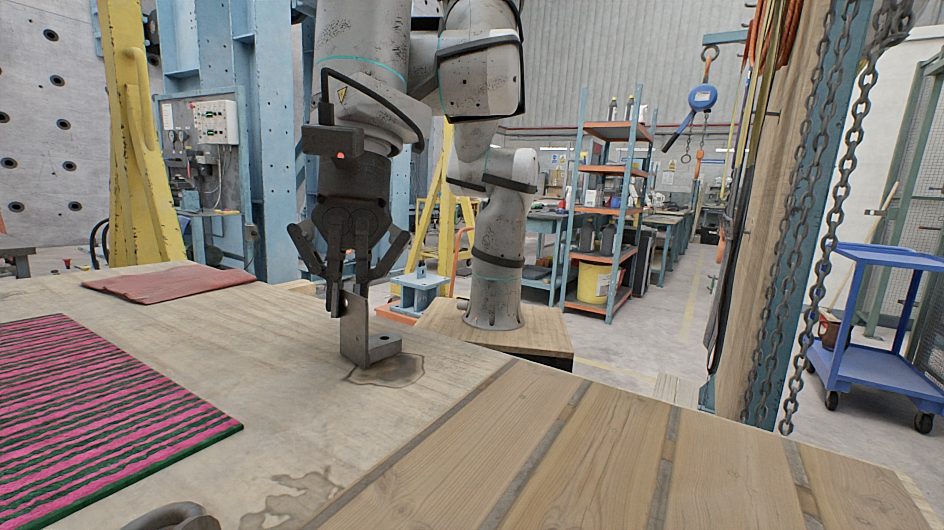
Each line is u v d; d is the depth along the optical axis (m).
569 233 3.414
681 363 2.649
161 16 3.637
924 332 2.565
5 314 0.497
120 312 0.526
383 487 0.252
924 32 3.327
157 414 0.309
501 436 0.310
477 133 0.866
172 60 3.756
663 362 2.647
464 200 2.748
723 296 0.870
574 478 0.270
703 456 0.301
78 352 0.401
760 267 0.830
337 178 0.395
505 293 0.938
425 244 6.924
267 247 3.271
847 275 3.587
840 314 3.878
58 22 4.736
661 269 4.764
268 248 3.280
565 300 3.539
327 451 0.286
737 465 0.293
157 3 3.599
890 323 3.705
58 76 4.801
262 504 0.237
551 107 13.736
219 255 3.176
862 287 3.696
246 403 0.338
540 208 4.493
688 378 2.437
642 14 11.952
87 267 3.747
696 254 7.687
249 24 3.183
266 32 3.007
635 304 3.984
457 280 4.520
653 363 2.622
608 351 2.773
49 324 0.464
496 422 0.328
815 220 0.721
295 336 0.482
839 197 0.545
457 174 0.915
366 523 0.225
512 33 0.468
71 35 4.842
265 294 0.639
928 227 3.259
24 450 0.264
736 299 1.210
